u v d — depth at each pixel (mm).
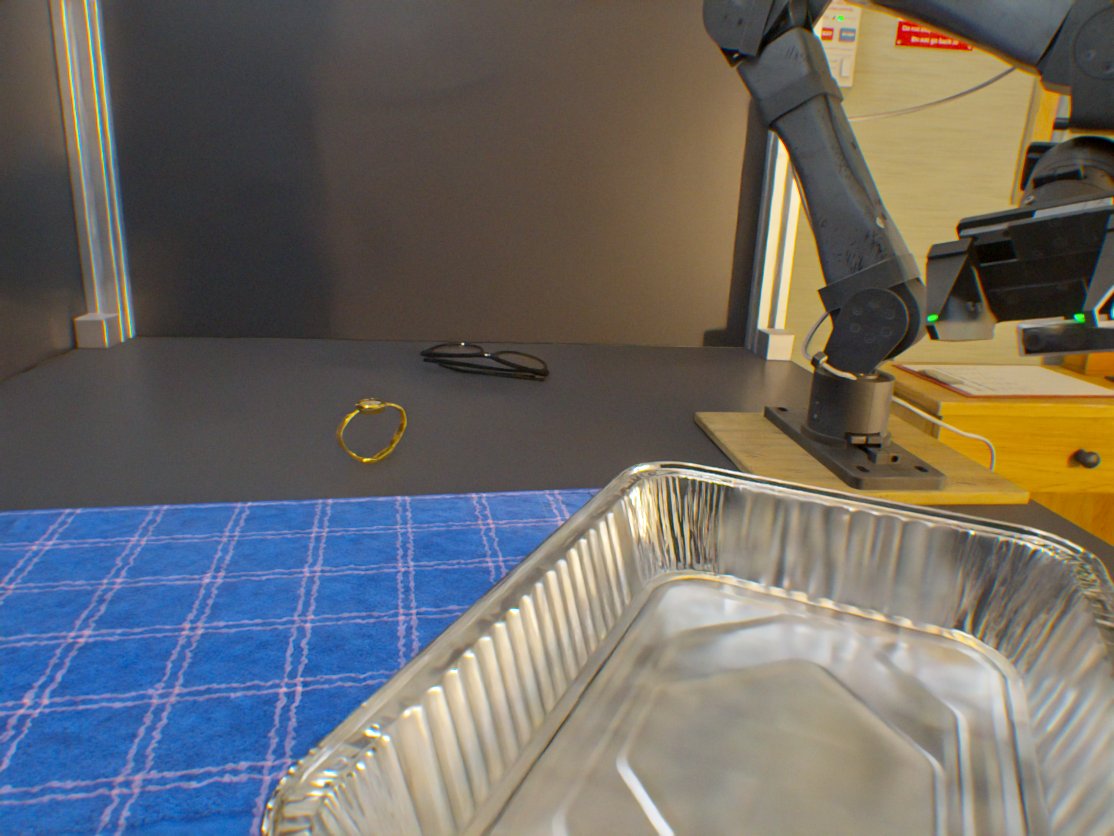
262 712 317
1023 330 566
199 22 912
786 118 601
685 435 706
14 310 799
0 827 255
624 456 645
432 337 1050
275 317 1020
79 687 326
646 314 1074
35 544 445
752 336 1071
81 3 859
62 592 397
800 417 706
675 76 989
